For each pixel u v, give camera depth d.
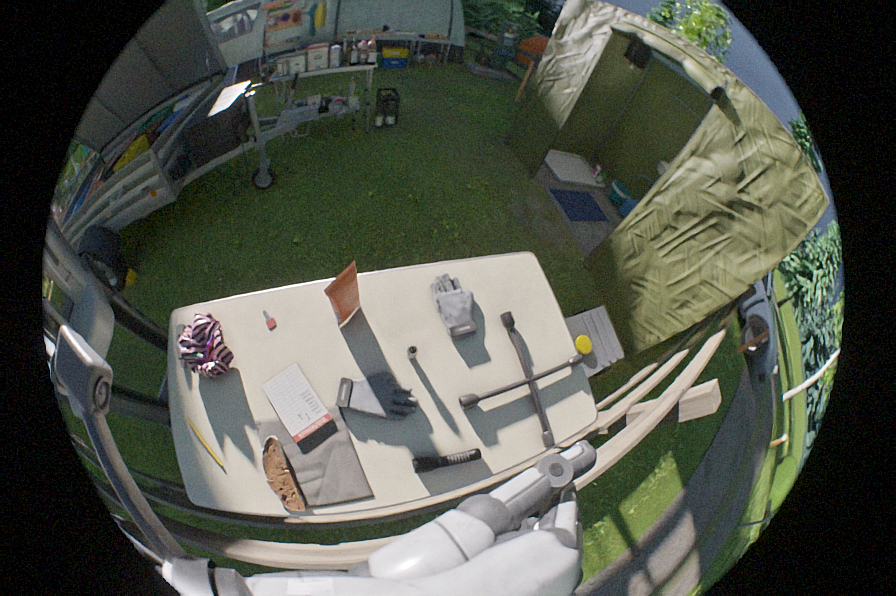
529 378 0.597
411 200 1.779
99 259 0.545
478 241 1.744
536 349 0.662
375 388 0.523
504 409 0.574
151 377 0.806
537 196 2.141
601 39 0.961
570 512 0.066
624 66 1.544
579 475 0.084
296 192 1.654
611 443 0.560
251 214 1.495
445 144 2.219
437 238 1.686
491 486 0.632
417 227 1.697
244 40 2.039
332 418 0.489
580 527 0.073
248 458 0.388
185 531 0.164
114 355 0.686
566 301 1.670
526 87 3.776
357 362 0.560
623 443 0.511
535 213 2.019
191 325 0.467
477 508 0.067
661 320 1.253
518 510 0.067
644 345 1.394
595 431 0.762
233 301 0.547
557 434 0.562
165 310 1.026
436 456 0.496
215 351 0.439
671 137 1.688
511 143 2.404
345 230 1.579
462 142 2.323
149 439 0.608
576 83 1.393
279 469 0.390
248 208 1.512
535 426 0.564
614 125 2.371
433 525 0.060
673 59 0.572
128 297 0.919
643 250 1.339
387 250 1.570
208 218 1.401
